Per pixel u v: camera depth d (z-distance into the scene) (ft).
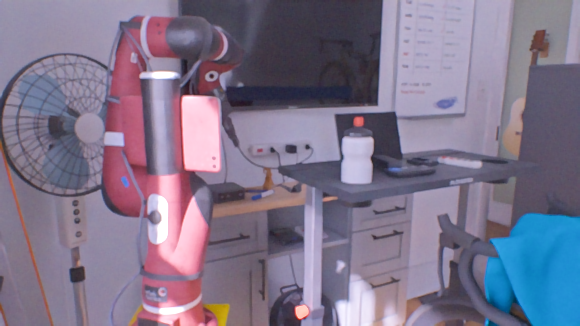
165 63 5.356
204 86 4.890
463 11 7.602
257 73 5.732
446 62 7.631
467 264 2.883
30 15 4.597
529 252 2.681
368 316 6.597
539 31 10.864
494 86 8.325
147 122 2.970
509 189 12.355
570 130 6.353
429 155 4.747
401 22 6.981
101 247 5.393
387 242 6.502
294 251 5.750
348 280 6.314
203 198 3.298
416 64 7.301
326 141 6.741
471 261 2.879
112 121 3.495
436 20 7.336
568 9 10.512
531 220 3.019
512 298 2.931
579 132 6.195
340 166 4.104
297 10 5.844
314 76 6.162
